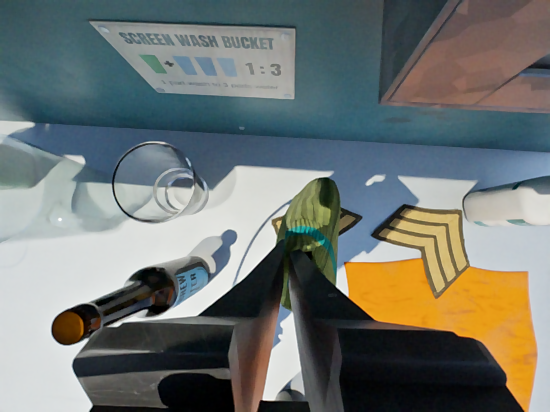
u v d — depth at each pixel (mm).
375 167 400
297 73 240
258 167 408
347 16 173
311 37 194
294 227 123
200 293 399
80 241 413
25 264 414
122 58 237
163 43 210
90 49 227
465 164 395
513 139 351
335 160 404
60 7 183
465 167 394
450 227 385
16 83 299
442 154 397
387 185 398
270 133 396
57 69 263
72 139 426
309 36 193
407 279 385
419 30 79
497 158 393
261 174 407
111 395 51
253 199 405
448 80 94
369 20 175
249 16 179
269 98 290
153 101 318
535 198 277
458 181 393
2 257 417
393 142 396
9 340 407
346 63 220
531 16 66
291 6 168
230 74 246
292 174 405
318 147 406
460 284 381
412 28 84
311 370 76
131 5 177
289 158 407
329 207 146
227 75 248
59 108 361
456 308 380
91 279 408
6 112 391
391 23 105
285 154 408
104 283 406
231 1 168
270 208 403
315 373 70
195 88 276
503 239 384
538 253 381
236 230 403
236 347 52
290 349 387
